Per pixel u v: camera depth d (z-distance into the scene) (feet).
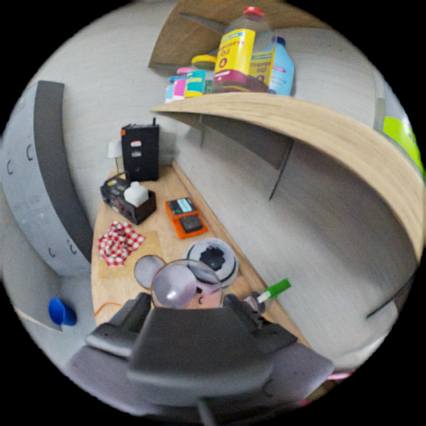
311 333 0.720
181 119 1.797
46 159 1.264
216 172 1.996
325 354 0.416
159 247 1.805
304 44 0.281
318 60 0.312
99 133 2.474
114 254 1.495
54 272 2.326
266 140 0.780
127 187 2.110
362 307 0.323
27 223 1.146
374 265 0.341
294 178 0.946
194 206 2.336
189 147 2.765
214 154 1.951
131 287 1.279
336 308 0.564
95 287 1.103
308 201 0.867
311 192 0.831
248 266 1.551
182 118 1.792
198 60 0.578
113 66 1.439
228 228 1.965
